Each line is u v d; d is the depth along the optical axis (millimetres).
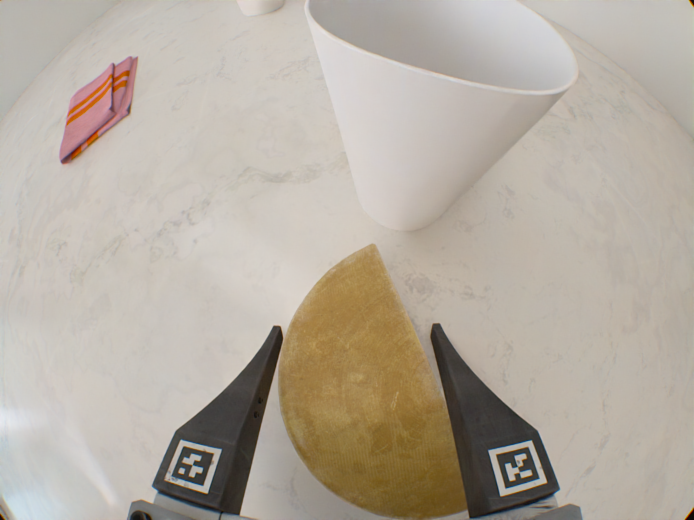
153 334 145
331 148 178
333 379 110
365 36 96
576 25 237
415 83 51
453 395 90
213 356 141
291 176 172
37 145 220
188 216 167
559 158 173
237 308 149
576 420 118
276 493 117
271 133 184
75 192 183
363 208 161
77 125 201
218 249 159
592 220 157
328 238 159
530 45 71
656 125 196
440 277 150
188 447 67
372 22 91
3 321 147
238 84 205
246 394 90
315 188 169
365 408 105
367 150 90
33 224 178
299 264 155
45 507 89
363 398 107
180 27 262
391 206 125
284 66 209
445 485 92
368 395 107
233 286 152
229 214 166
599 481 100
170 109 202
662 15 110
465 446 72
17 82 291
